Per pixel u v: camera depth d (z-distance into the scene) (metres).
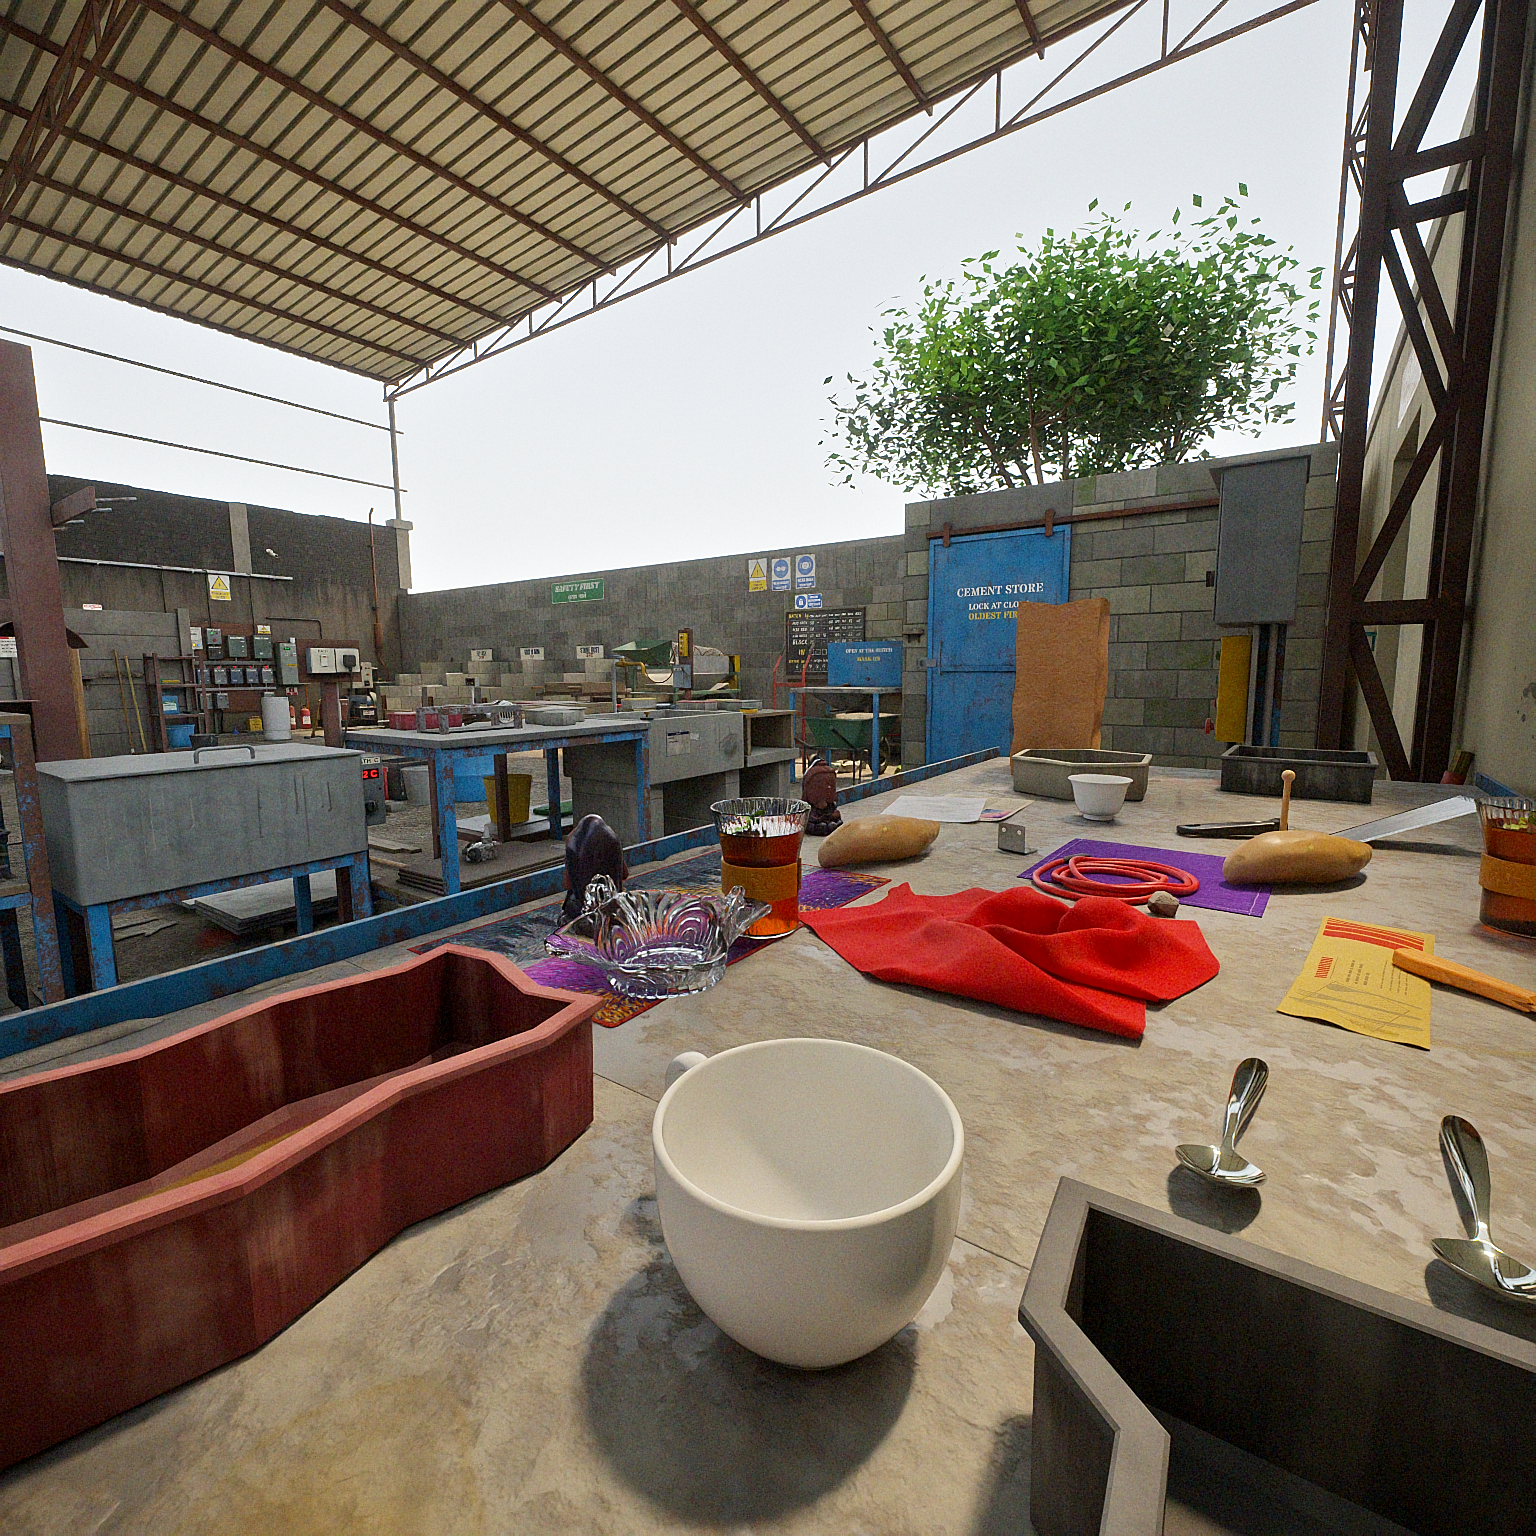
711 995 0.510
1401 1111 0.371
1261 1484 0.196
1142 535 5.190
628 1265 0.279
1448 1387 0.175
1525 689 1.333
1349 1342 0.186
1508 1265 0.270
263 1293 0.244
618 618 11.518
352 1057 0.383
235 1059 0.342
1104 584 5.365
